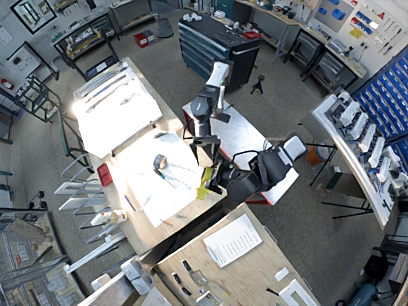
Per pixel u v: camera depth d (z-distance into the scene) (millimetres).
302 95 2137
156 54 2399
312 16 1437
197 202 820
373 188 831
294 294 630
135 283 414
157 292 508
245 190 293
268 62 2358
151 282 454
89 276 1325
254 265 699
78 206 866
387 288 834
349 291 1208
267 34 2328
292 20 1547
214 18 1369
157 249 810
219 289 660
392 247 1174
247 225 762
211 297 642
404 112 906
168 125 955
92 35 1364
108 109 979
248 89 2119
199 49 1512
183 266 688
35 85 2197
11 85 1580
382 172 732
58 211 1551
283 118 1986
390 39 690
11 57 1181
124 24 2575
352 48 1178
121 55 2451
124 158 889
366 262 1319
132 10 2474
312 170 1755
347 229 1508
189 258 713
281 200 1652
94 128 898
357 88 1629
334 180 1581
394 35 607
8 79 1465
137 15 2683
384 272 1002
